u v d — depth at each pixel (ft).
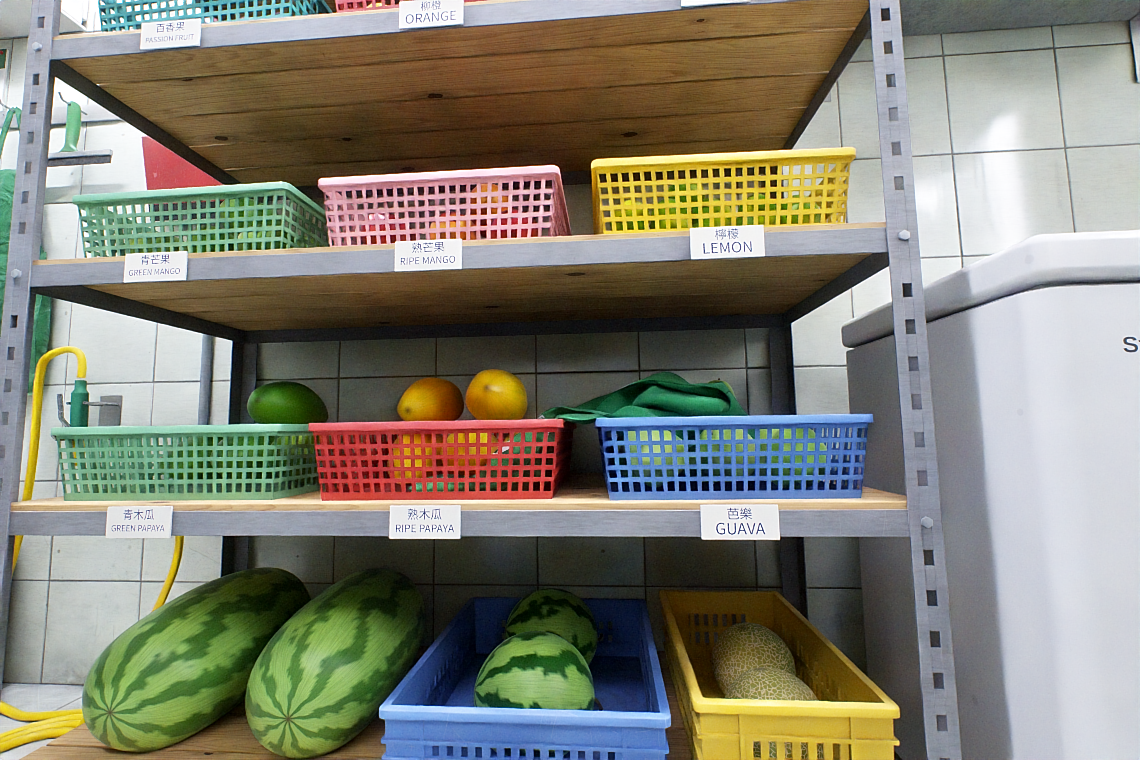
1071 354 1.800
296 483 3.152
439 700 2.828
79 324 4.300
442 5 2.423
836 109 3.944
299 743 2.352
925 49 3.931
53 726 3.365
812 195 2.302
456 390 3.097
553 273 2.736
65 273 2.482
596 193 2.595
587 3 2.392
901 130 2.205
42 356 3.981
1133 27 3.798
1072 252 1.818
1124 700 1.685
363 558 3.916
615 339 3.916
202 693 2.561
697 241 2.216
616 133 3.501
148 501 2.442
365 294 3.093
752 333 3.835
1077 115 3.791
